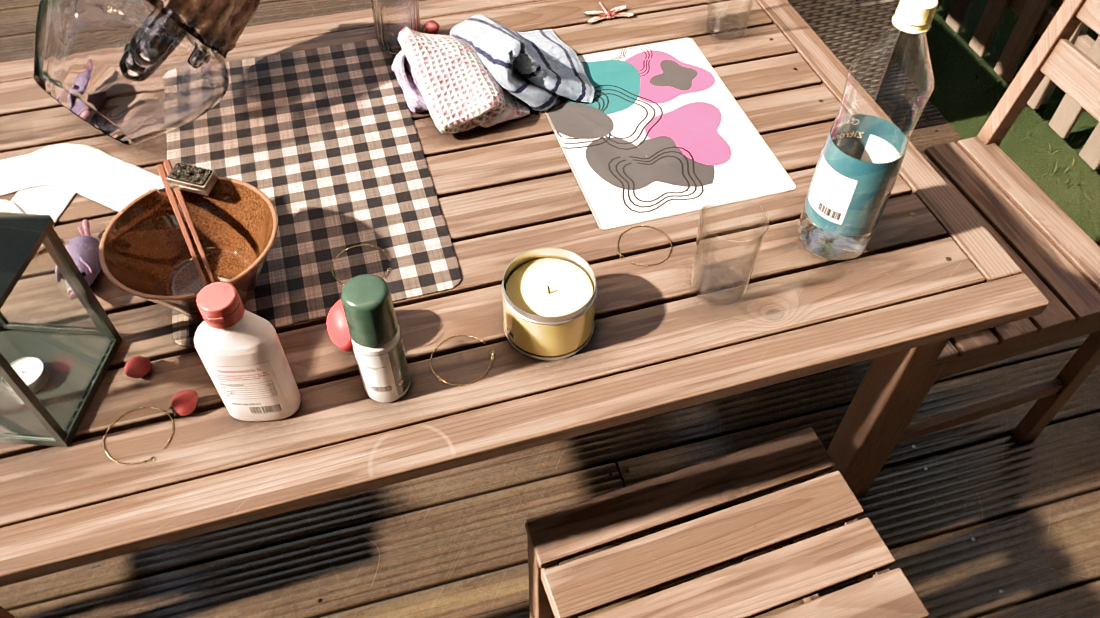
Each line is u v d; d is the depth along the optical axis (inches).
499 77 43.88
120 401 33.67
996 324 37.96
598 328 36.48
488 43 44.30
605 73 48.00
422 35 44.85
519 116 45.04
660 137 44.55
